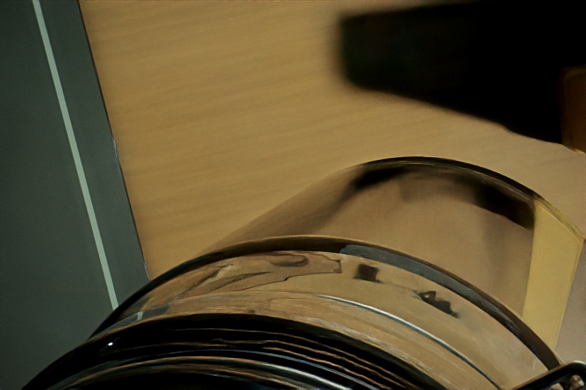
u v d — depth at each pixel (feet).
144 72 0.895
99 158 0.894
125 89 0.896
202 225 0.914
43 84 0.885
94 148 0.893
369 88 0.901
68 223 0.901
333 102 0.902
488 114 0.907
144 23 0.889
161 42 0.892
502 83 0.903
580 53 0.901
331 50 0.896
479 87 0.903
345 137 0.906
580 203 0.919
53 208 0.899
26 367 0.918
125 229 0.903
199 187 0.910
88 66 0.883
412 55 0.898
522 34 0.898
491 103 0.905
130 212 0.901
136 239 0.905
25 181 0.895
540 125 0.909
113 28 0.889
